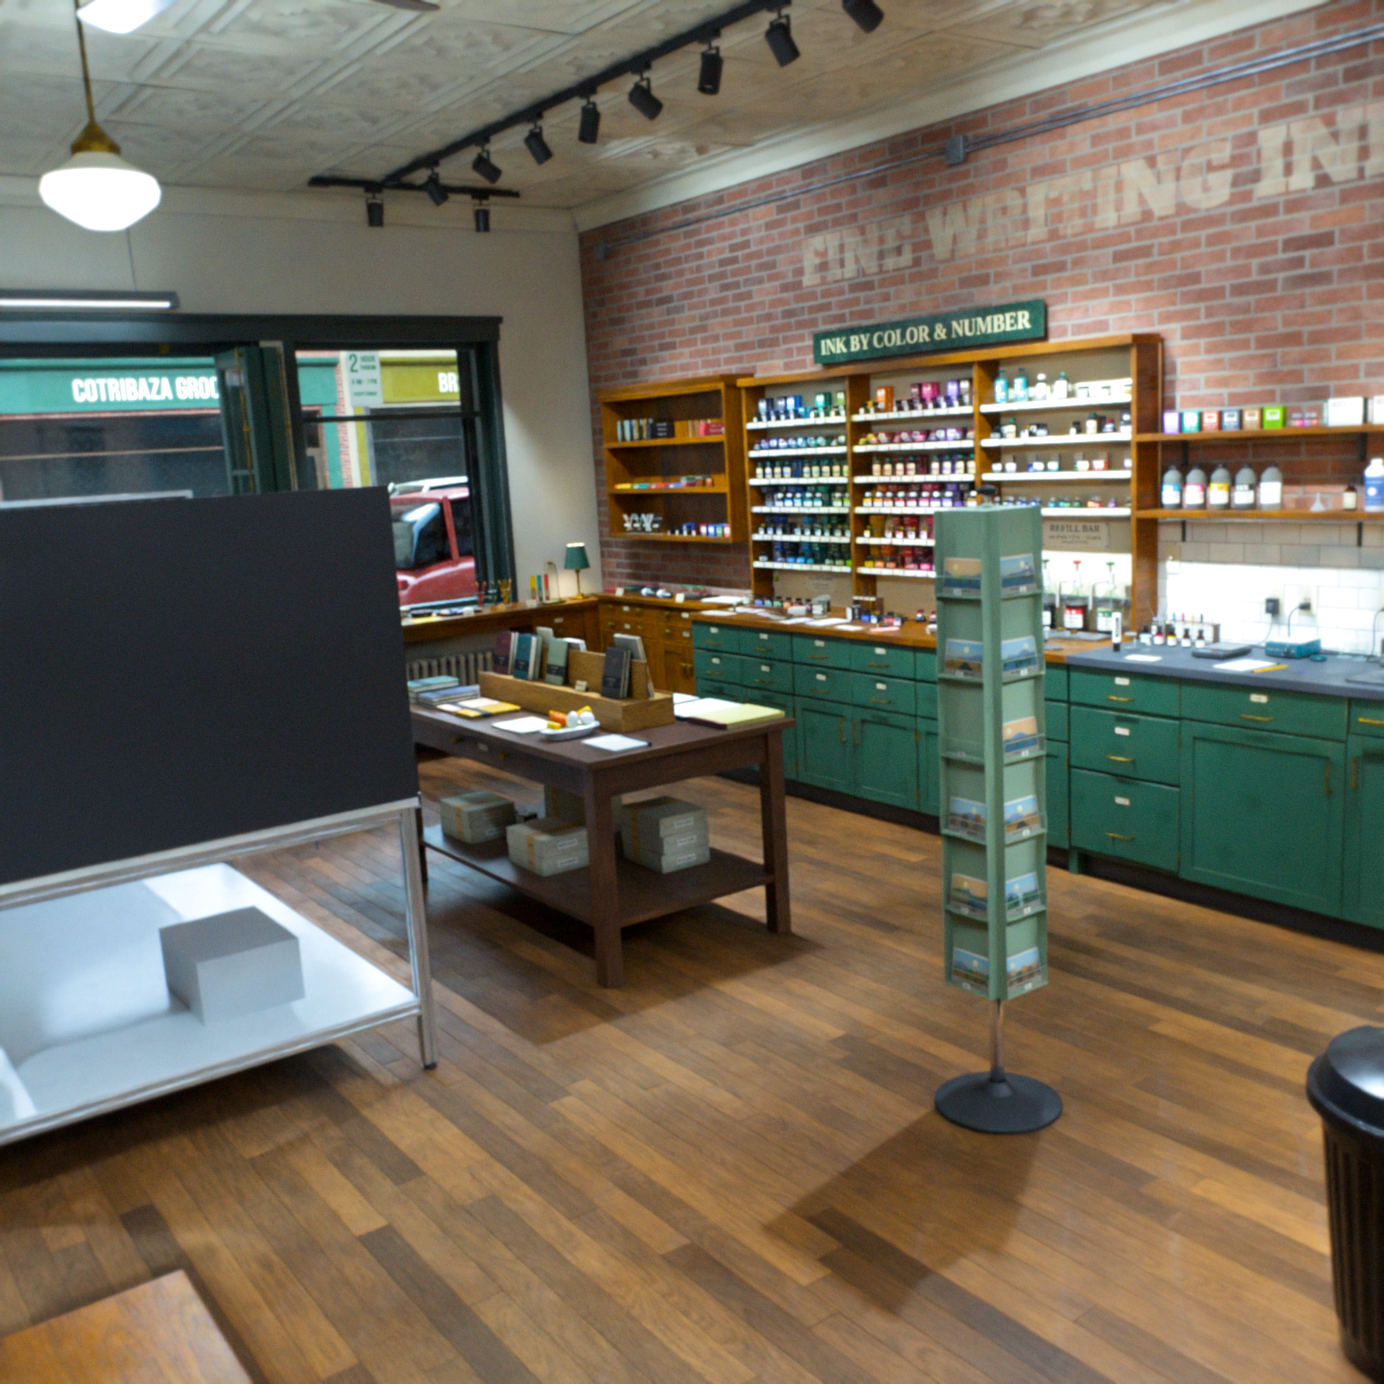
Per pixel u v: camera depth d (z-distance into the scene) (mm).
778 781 4899
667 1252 3053
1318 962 4445
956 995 4350
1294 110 4854
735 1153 3461
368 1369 2716
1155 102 5293
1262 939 4667
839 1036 4103
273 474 7424
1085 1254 2956
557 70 5493
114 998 4118
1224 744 4789
